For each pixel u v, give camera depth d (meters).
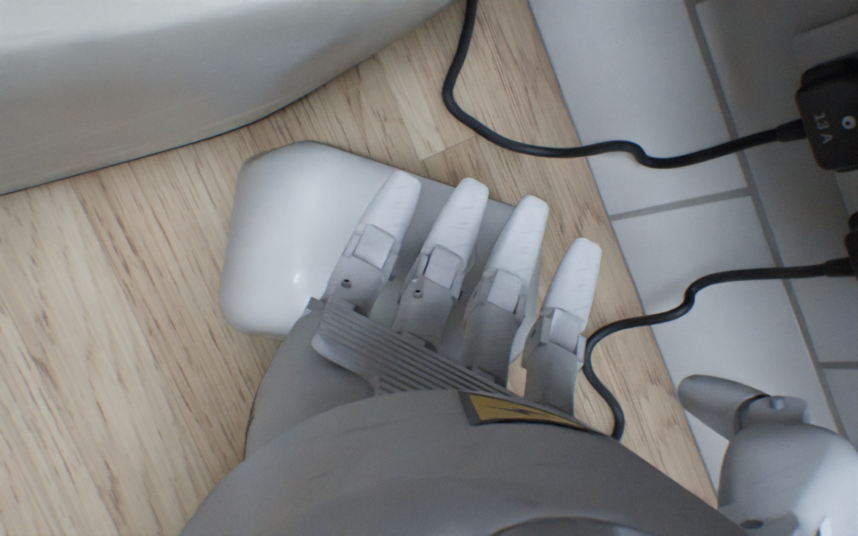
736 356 0.529
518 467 0.072
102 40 0.201
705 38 0.463
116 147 0.322
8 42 0.188
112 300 0.382
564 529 0.057
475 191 0.278
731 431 0.215
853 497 0.172
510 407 0.105
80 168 0.346
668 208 0.521
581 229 0.544
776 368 0.513
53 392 0.365
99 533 0.370
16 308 0.361
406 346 0.190
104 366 0.377
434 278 0.259
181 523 0.389
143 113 0.272
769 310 0.500
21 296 0.362
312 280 0.376
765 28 0.438
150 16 0.205
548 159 0.534
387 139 0.470
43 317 0.366
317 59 0.288
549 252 0.527
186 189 0.405
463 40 0.498
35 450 0.360
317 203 0.380
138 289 0.388
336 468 0.094
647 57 0.491
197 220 0.406
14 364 0.358
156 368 0.389
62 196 0.375
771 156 0.462
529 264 0.274
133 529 0.378
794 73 0.437
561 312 0.269
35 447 0.360
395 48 0.478
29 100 0.213
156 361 0.389
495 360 0.239
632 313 0.562
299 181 0.381
